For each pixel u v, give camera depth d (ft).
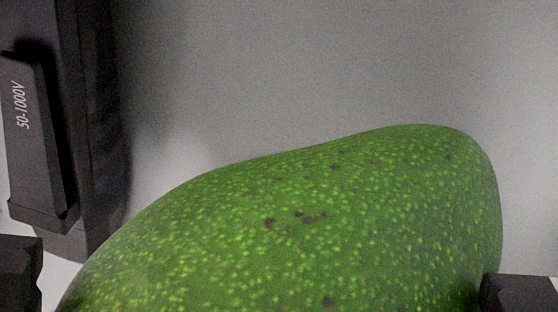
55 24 0.822
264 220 0.555
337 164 0.595
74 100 0.868
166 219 0.571
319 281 0.538
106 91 0.886
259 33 0.848
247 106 0.898
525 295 0.566
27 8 0.822
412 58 0.808
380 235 0.564
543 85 0.780
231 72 0.883
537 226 0.859
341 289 0.540
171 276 0.539
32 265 0.573
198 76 0.899
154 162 0.981
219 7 0.847
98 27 0.846
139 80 0.927
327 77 0.849
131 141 0.976
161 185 0.996
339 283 0.541
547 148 0.811
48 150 0.881
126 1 0.879
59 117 0.879
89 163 0.915
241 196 0.570
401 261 0.562
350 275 0.545
